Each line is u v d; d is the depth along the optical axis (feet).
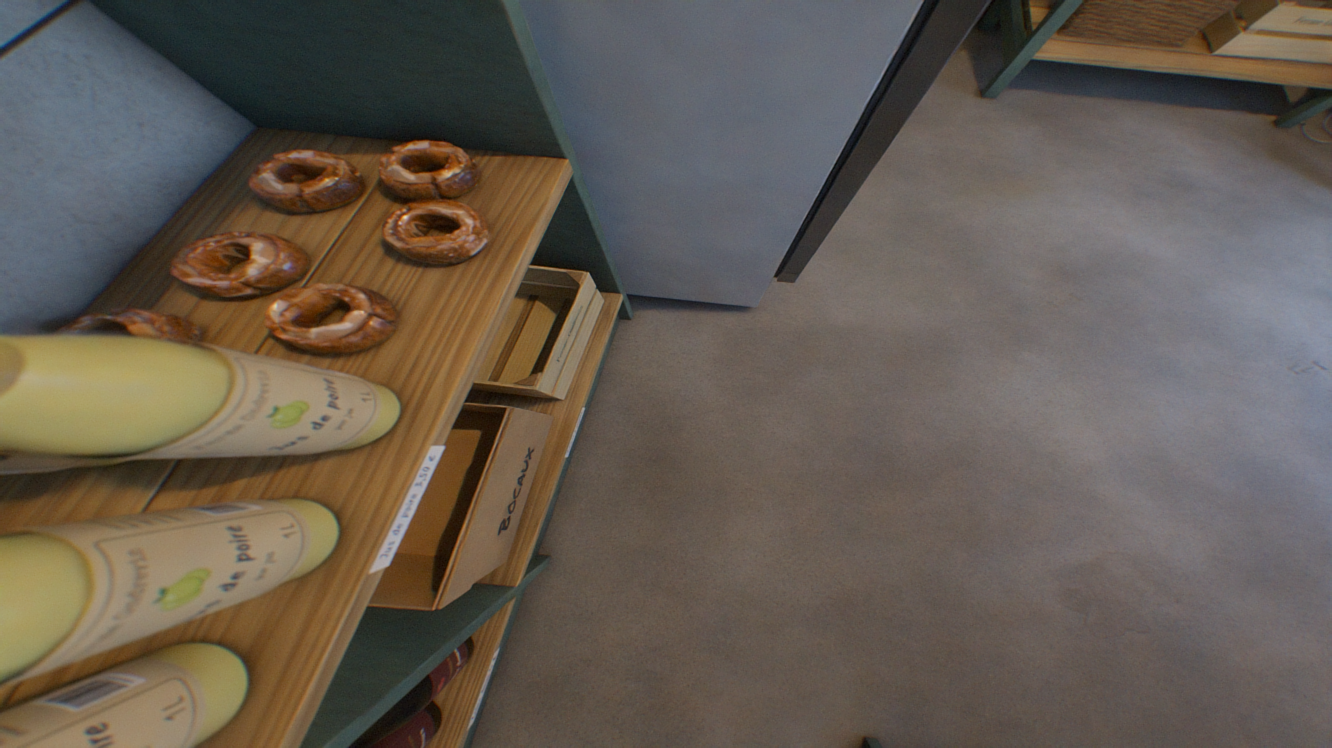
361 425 0.958
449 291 1.258
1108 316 3.609
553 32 1.235
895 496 2.960
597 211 2.194
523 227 1.359
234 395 0.677
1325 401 3.372
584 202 1.760
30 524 0.975
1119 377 3.387
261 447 0.788
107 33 1.115
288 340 1.087
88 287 1.194
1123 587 2.787
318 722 1.072
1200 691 2.577
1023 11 5.006
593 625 2.593
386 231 1.233
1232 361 3.483
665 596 2.668
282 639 0.910
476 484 2.289
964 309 3.582
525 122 1.329
